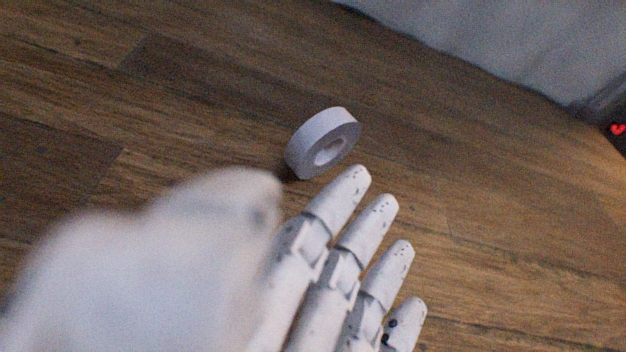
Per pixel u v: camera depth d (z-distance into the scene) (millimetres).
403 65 580
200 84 332
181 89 316
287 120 348
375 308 115
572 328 307
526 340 276
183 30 385
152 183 238
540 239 385
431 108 507
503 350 260
